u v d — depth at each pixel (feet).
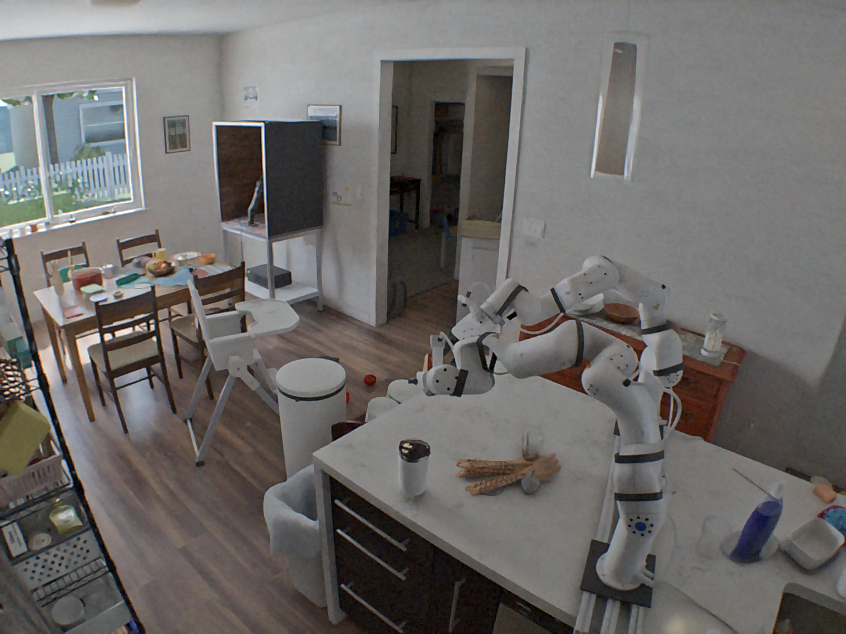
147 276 11.995
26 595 1.901
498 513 4.721
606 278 4.914
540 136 10.563
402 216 25.528
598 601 3.767
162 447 9.928
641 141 9.202
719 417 9.667
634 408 3.251
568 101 9.903
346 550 5.834
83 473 8.927
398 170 26.394
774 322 8.469
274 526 6.081
